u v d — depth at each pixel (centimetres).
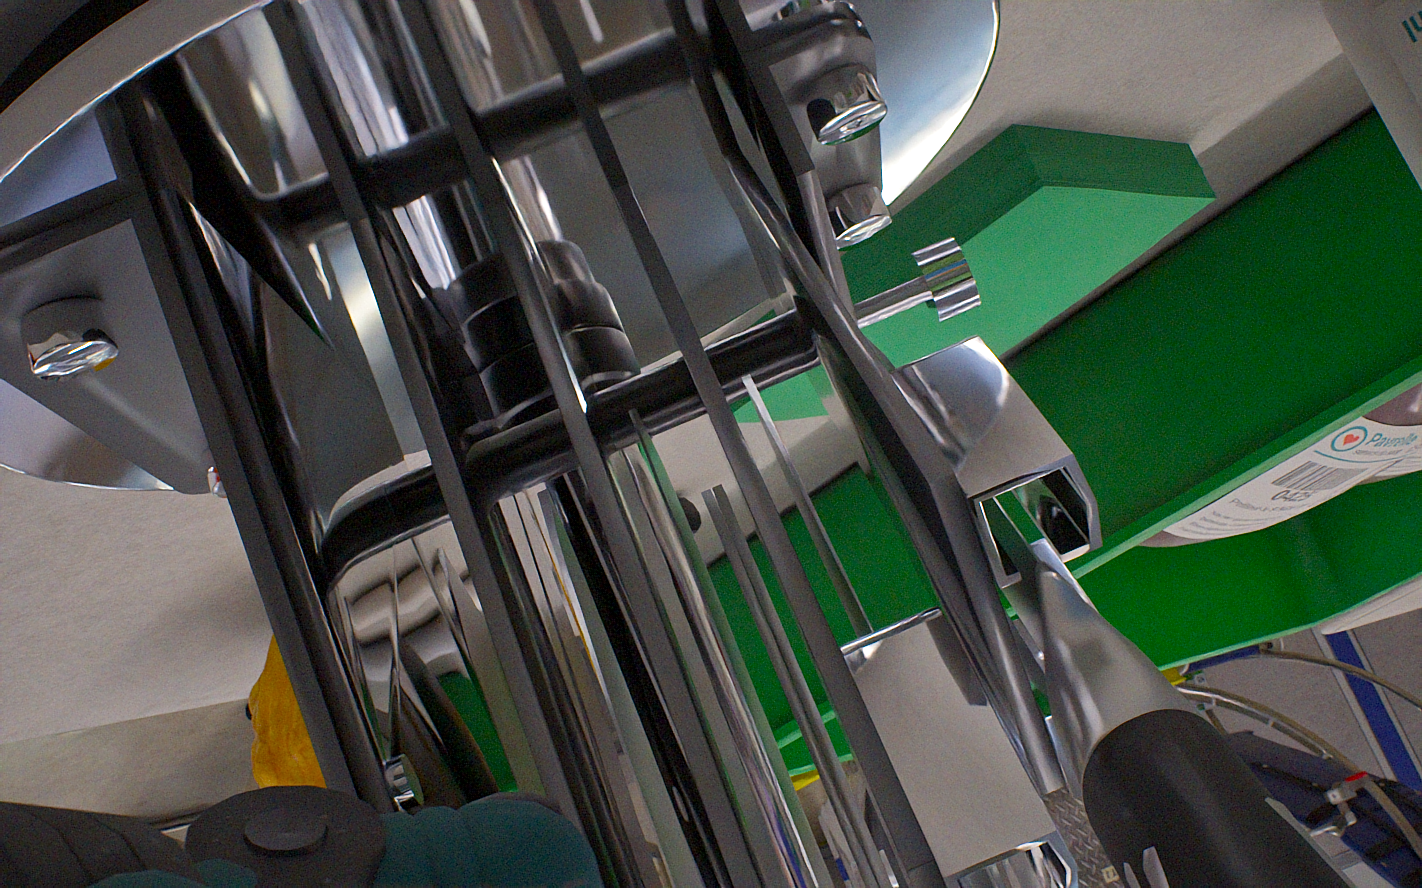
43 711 50.4
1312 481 68.8
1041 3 34.9
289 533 23.7
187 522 42.0
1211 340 50.0
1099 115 41.0
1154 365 51.2
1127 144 42.6
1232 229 49.7
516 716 30.8
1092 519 21.0
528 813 14.9
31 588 42.0
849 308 30.2
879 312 31.5
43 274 25.3
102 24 23.9
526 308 27.8
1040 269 41.9
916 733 20.7
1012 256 40.9
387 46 24.1
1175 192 43.0
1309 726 749.0
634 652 33.5
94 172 24.1
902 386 23.1
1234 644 89.2
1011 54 36.4
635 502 30.0
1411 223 46.1
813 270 26.1
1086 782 19.2
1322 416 46.9
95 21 24.0
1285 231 48.6
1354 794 515.7
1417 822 546.8
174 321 24.4
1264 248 49.0
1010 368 54.8
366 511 28.9
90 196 24.6
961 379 22.8
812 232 28.5
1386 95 36.6
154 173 24.7
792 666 34.0
